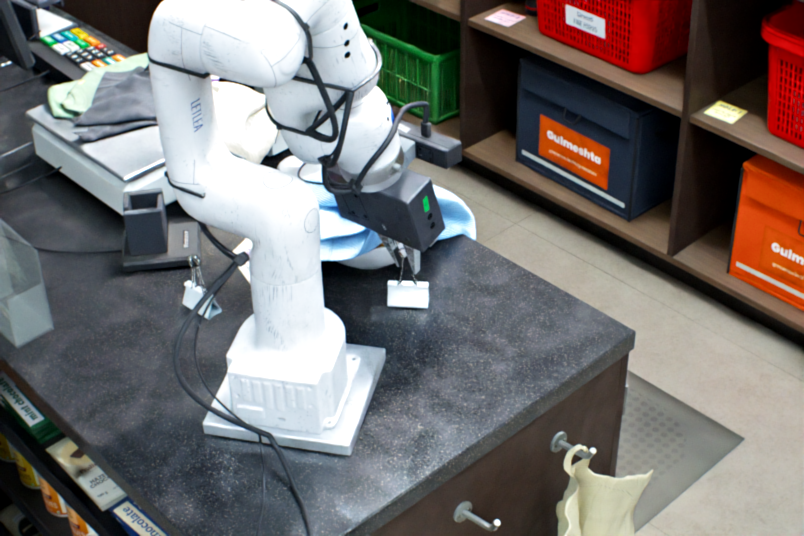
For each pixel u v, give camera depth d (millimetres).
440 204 1740
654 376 2973
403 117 3730
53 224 1837
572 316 1676
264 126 1904
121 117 1873
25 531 2053
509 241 3404
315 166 1909
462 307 1689
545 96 3327
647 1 2974
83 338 1625
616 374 1673
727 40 2943
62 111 1907
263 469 1421
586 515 1678
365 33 3725
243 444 1475
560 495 1705
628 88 3062
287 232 1359
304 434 1464
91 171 1837
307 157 1471
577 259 3343
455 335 1642
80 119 1879
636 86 3067
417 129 1580
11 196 1899
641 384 2944
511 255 3354
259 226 1361
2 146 2022
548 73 3286
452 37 3926
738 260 3088
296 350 1453
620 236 3286
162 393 1543
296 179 1373
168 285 1720
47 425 1775
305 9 1255
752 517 2611
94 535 1779
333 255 1665
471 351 1617
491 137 3642
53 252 1779
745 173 2957
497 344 1629
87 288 1712
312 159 1475
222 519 1379
